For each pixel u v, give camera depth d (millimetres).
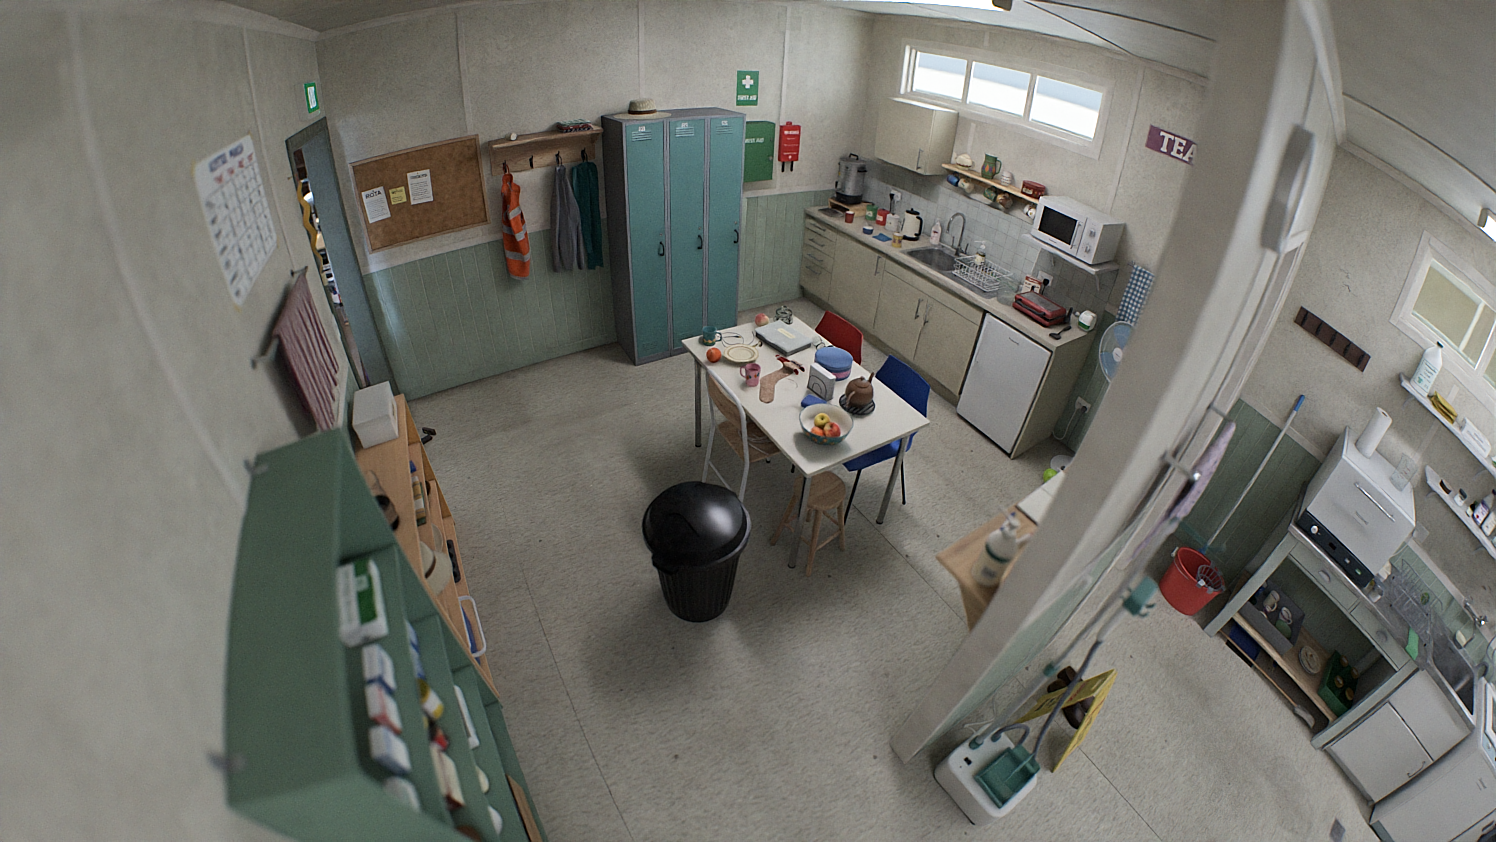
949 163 3739
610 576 2682
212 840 385
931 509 3095
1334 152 1318
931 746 2006
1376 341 1449
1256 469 2278
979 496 3180
